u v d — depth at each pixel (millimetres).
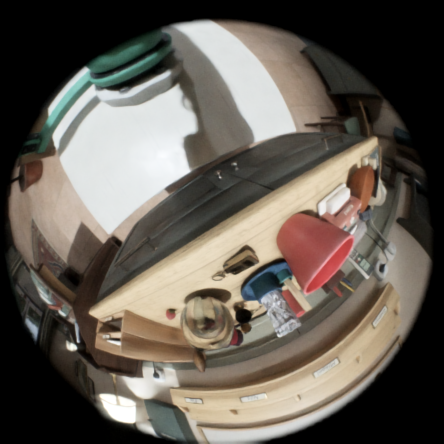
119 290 201
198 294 227
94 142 117
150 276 178
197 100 139
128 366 281
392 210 220
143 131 149
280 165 264
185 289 210
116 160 161
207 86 122
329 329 236
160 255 233
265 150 494
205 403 134
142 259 269
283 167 248
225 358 333
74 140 85
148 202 835
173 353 232
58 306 163
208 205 286
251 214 162
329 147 219
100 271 573
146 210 862
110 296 206
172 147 184
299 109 605
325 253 98
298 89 456
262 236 183
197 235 215
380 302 111
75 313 240
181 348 270
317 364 135
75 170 125
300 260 128
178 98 128
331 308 280
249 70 98
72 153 99
